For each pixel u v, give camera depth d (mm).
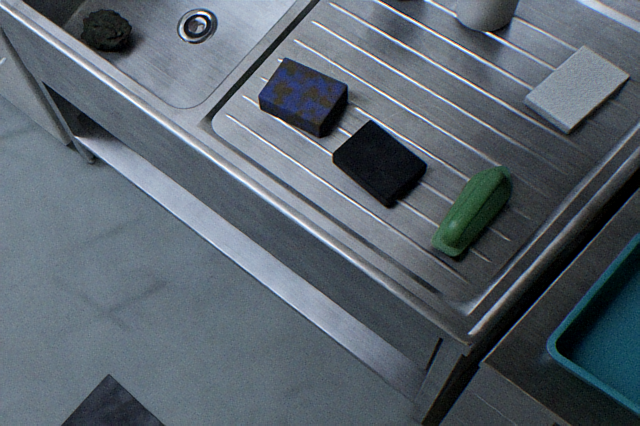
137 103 1606
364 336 2039
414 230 1394
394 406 2161
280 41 1561
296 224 1456
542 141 1373
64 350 2471
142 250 2487
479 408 1611
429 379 1716
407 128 1446
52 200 2623
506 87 1415
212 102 1562
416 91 1459
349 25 1531
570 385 1256
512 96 1408
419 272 1373
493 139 1398
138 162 2350
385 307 1484
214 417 2288
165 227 2486
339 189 1451
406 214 1405
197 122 1559
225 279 2388
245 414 2266
